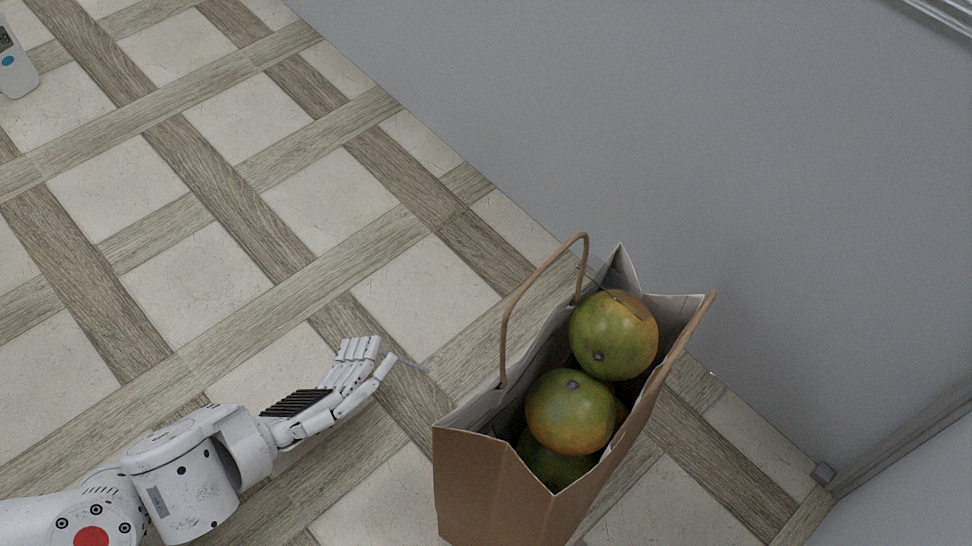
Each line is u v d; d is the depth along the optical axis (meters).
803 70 0.594
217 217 1.034
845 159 0.611
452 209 1.064
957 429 0.625
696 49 0.664
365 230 1.035
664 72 0.709
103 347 0.914
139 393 0.883
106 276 0.971
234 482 0.769
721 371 0.920
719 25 0.630
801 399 0.832
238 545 0.793
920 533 0.487
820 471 0.856
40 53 1.198
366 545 0.800
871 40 0.537
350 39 1.182
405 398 0.898
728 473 0.867
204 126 1.128
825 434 0.835
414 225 1.045
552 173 0.957
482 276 1.003
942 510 0.485
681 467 0.868
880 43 0.534
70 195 1.042
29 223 1.011
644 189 0.833
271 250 1.008
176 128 1.123
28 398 0.872
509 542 0.683
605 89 0.787
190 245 1.005
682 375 0.935
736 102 0.664
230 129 1.128
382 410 0.888
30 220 1.014
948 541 0.429
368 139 1.132
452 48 0.969
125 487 0.710
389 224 1.043
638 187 0.839
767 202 0.703
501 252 1.027
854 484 0.813
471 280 0.998
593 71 0.785
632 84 0.752
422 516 0.821
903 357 0.684
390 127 1.148
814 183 0.649
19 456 0.834
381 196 1.071
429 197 1.074
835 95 0.585
